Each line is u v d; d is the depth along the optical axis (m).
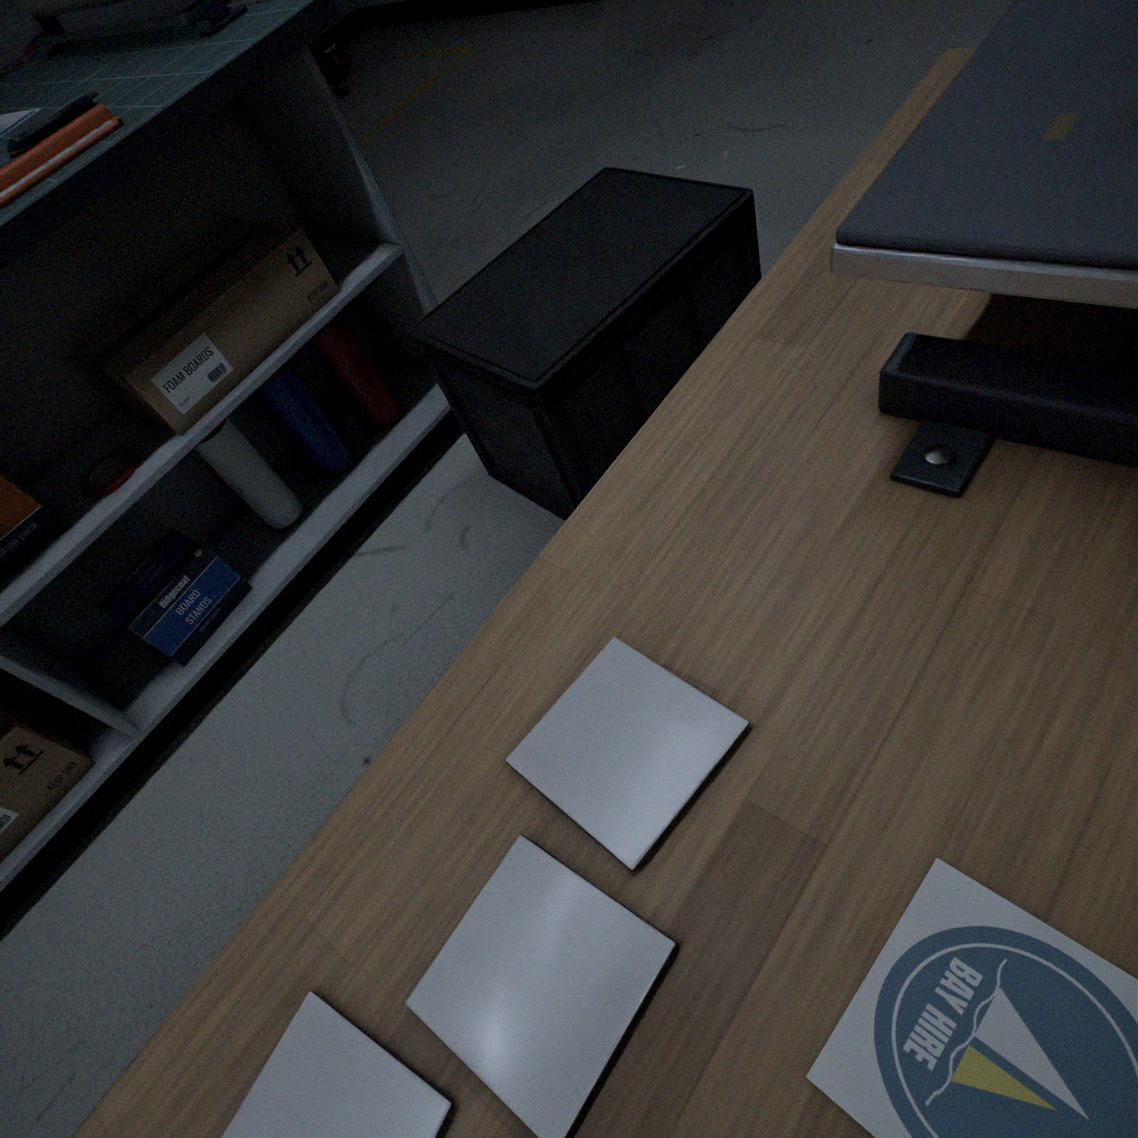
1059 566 0.371
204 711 1.616
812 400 0.489
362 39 4.368
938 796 0.328
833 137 2.156
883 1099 0.274
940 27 2.323
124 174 1.077
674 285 1.337
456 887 0.373
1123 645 0.340
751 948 0.317
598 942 0.332
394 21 4.309
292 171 1.555
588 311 1.290
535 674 0.433
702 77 2.655
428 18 4.144
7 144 1.286
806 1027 0.295
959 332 0.483
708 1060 0.298
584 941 0.334
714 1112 0.288
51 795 1.415
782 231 1.969
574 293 1.336
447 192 2.769
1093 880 0.293
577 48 3.203
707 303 1.426
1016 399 0.398
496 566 1.593
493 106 3.122
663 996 0.317
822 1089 0.280
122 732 1.489
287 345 1.427
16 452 1.404
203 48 1.245
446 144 3.043
